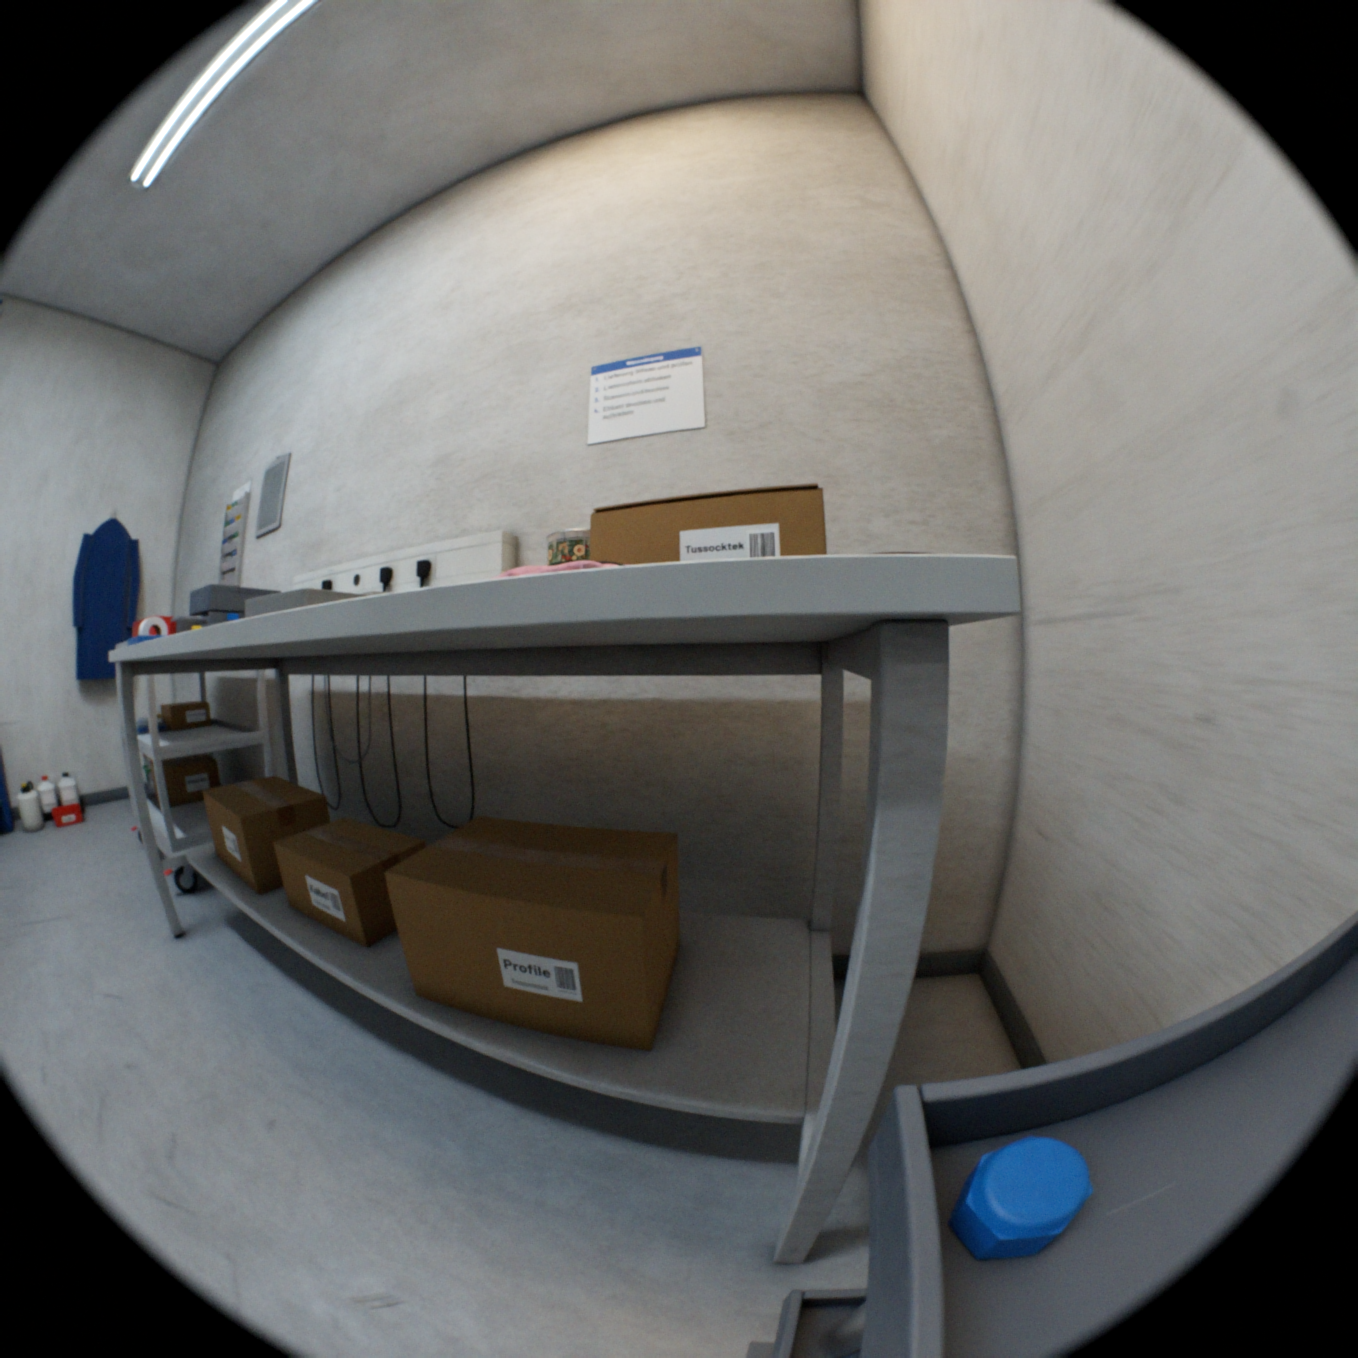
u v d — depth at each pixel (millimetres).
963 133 443
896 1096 88
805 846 969
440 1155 414
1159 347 282
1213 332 182
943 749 229
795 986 644
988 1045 611
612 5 431
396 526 1241
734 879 1011
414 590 278
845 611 213
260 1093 381
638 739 1058
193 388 1684
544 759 1123
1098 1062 69
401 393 1244
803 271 915
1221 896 232
